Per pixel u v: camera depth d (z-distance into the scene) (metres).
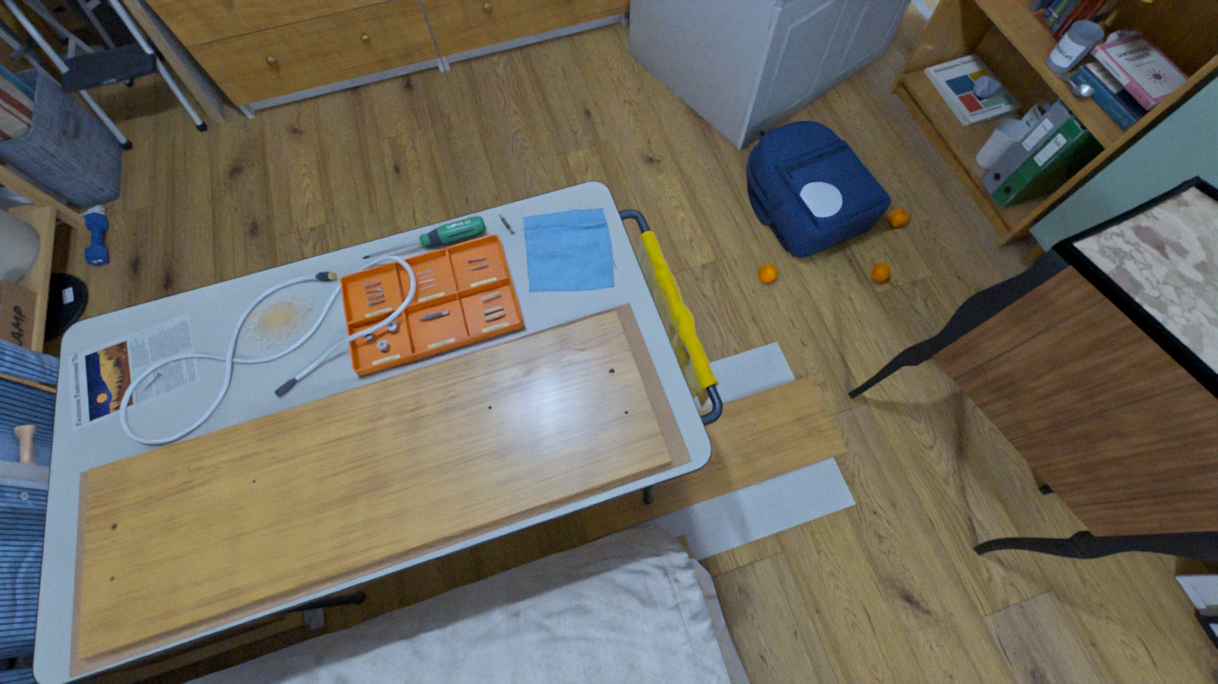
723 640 0.809
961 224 1.710
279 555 0.648
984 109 1.748
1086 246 0.764
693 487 1.393
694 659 0.764
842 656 1.254
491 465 0.685
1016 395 0.966
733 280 1.648
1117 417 0.817
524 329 0.782
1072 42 1.314
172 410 0.745
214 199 1.807
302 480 0.682
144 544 0.656
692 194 1.776
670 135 1.876
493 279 0.812
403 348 0.771
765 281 1.614
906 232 1.703
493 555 1.355
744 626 1.282
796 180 1.557
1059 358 0.853
